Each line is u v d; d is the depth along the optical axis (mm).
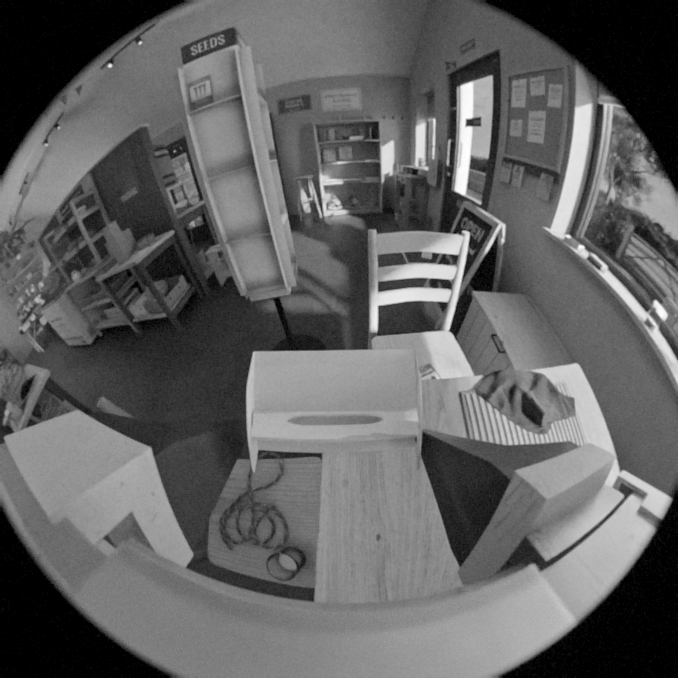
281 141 2598
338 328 1557
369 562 209
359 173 3039
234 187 563
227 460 67
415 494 272
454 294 760
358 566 206
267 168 537
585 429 253
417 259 2138
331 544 233
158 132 1964
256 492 519
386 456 319
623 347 361
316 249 2463
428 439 78
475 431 318
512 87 411
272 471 562
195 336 1656
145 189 1116
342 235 2700
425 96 1644
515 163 770
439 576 174
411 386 112
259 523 456
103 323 1829
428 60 968
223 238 665
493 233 889
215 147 444
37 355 2057
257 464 577
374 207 3377
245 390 1276
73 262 1420
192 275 1851
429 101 1667
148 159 926
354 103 2079
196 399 1247
